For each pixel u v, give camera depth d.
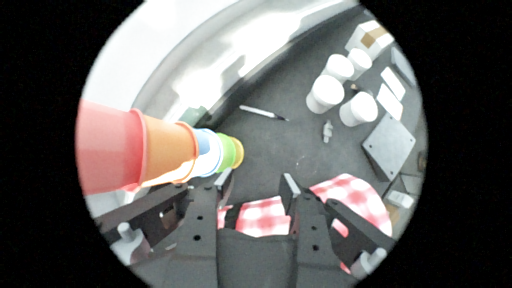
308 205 0.053
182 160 0.106
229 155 0.237
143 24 0.093
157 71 0.185
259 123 0.327
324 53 0.302
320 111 0.277
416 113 0.195
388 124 0.222
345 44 0.285
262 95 0.332
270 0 0.185
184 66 0.208
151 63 0.170
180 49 0.185
